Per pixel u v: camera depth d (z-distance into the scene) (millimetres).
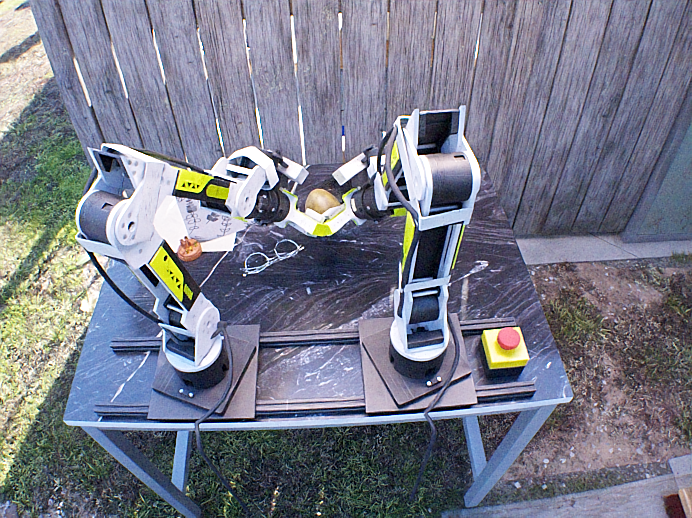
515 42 1444
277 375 848
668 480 1397
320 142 1729
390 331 858
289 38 1432
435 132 587
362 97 1601
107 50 1403
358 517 1391
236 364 817
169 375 802
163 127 1639
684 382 1644
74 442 1538
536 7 1354
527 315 922
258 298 966
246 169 760
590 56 1489
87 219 495
